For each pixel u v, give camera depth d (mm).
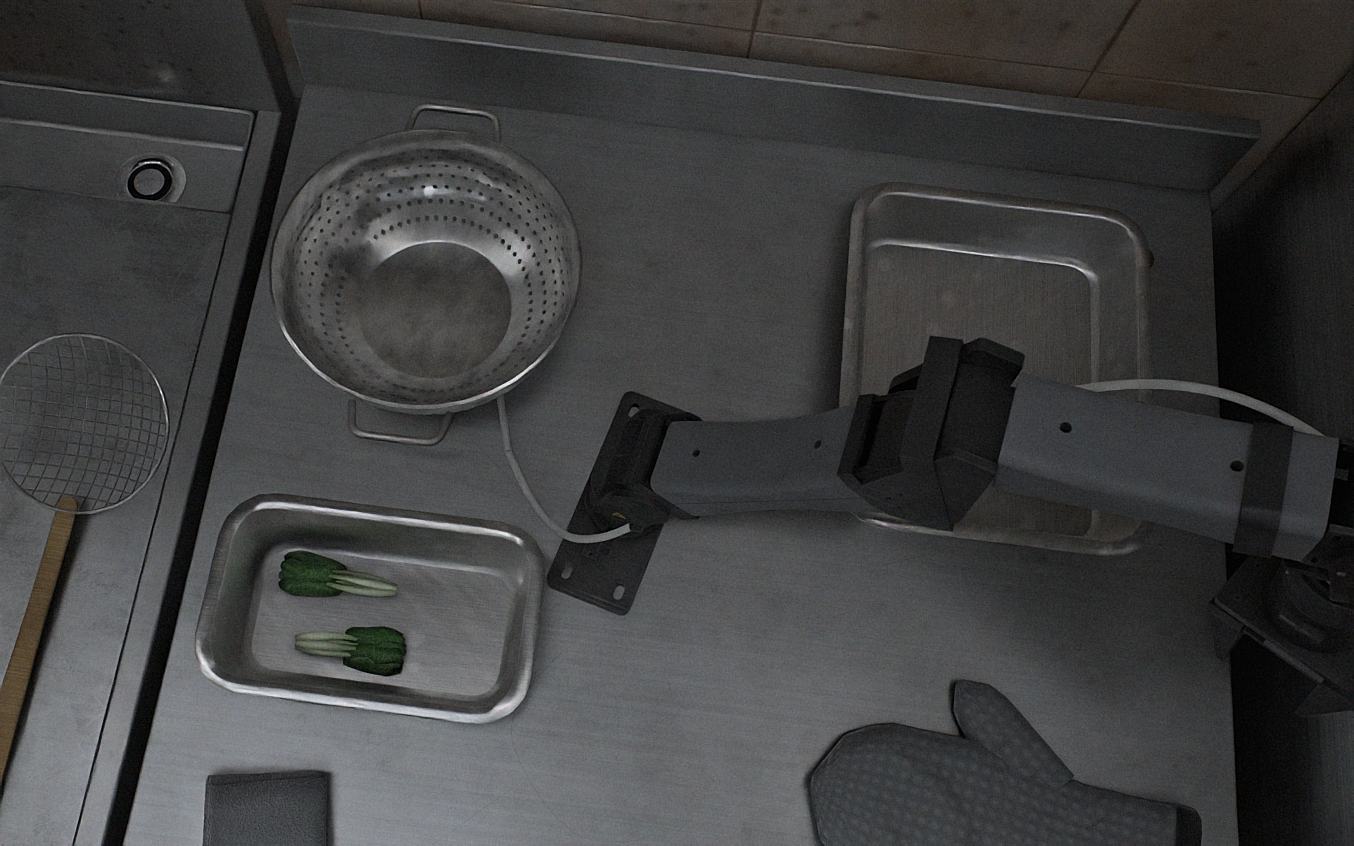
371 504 1157
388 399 1141
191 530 1229
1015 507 1169
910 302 1237
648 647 1119
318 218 1254
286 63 1338
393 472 1168
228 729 1087
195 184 1398
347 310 1190
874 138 1271
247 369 1199
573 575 1129
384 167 1187
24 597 1172
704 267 1246
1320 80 1162
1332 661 847
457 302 1203
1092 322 1234
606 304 1230
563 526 1154
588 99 1270
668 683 1109
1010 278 1248
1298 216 1193
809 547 1153
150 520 1199
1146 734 1104
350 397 1192
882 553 1153
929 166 1290
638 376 1206
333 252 1192
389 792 1073
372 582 1116
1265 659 1151
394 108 1299
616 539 1141
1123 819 1057
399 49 1233
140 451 1222
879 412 872
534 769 1082
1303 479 714
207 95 1339
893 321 1230
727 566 1145
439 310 1200
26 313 1267
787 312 1232
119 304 1273
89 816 1109
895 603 1138
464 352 1186
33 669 1150
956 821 1049
